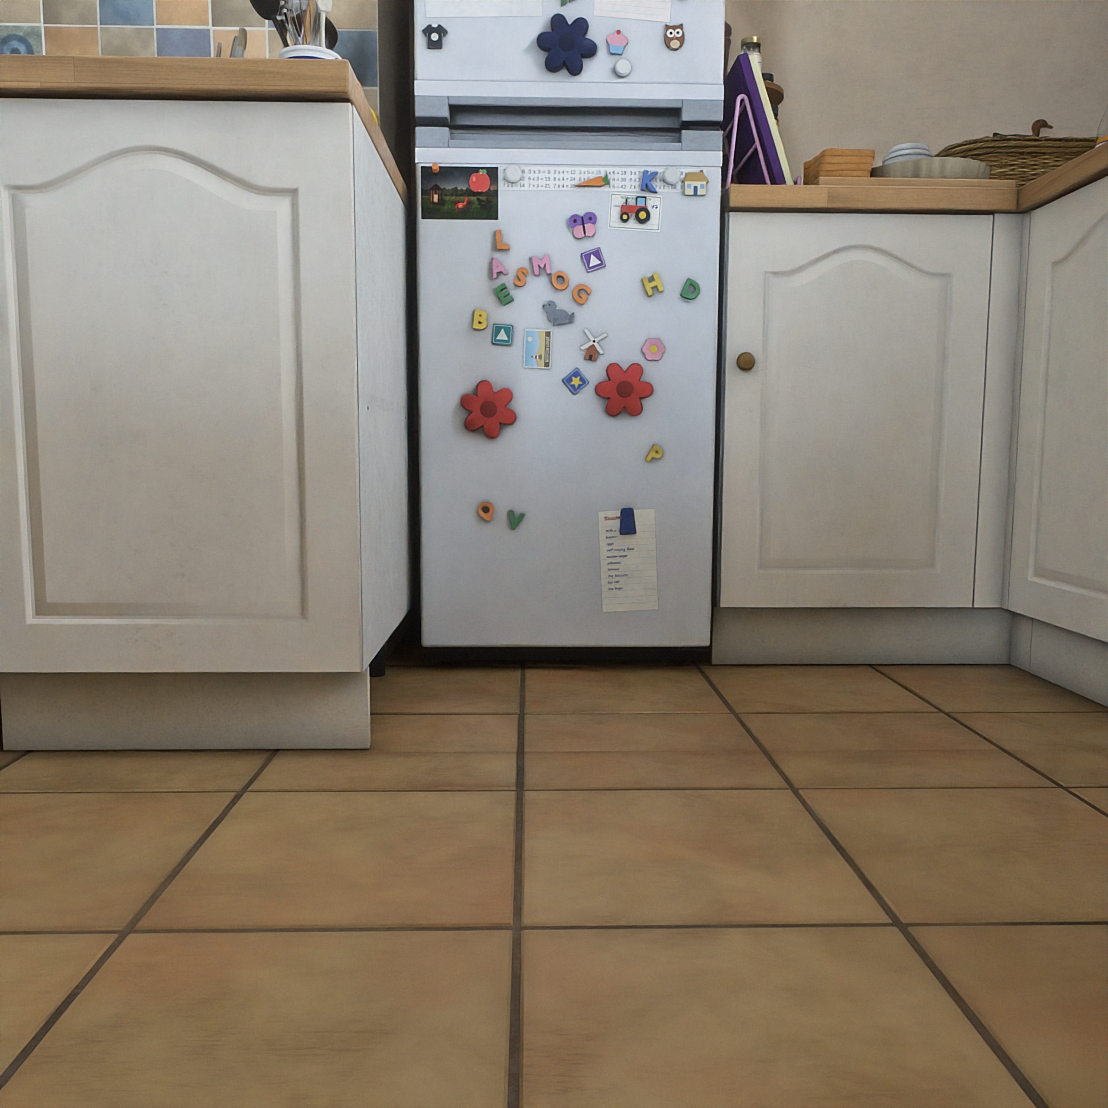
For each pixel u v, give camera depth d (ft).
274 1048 2.208
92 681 4.327
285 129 3.928
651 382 5.731
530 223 5.610
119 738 4.359
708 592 5.883
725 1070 2.138
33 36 5.738
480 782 3.979
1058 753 4.396
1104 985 2.484
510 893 2.985
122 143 3.918
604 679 5.780
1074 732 4.726
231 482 4.082
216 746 4.375
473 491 5.775
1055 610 5.385
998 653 6.210
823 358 5.807
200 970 2.537
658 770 4.140
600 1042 2.236
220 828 3.485
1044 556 5.500
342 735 4.385
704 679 5.790
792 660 6.179
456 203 5.584
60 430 4.039
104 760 4.241
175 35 5.757
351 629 4.166
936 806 3.731
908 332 5.803
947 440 5.882
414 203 7.476
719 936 2.726
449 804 3.733
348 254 3.990
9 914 2.837
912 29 7.429
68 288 3.976
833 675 5.904
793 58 7.430
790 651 6.172
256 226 3.968
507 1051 2.208
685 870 3.155
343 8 5.765
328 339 4.026
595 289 5.661
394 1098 2.040
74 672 4.160
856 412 5.848
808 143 7.504
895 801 3.783
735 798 3.808
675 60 5.530
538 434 5.747
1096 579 4.997
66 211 3.941
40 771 4.094
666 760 4.273
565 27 5.437
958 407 5.861
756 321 5.772
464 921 2.806
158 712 4.351
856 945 2.680
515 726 4.790
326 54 5.050
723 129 6.439
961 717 4.987
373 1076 2.111
